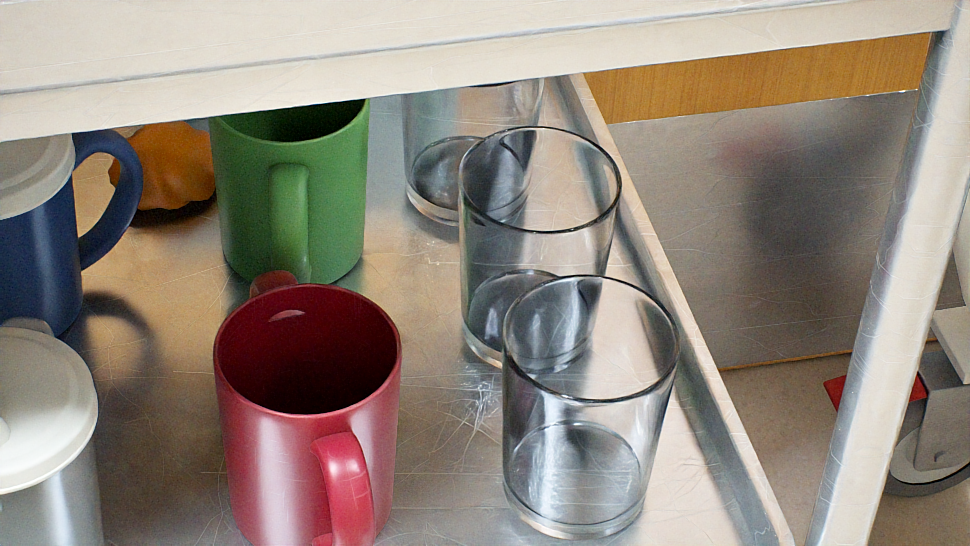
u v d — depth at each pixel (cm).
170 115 55.9
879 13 59.9
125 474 84.7
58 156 84.8
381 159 101.0
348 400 84.1
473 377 89.9
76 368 75.6
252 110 56.5
